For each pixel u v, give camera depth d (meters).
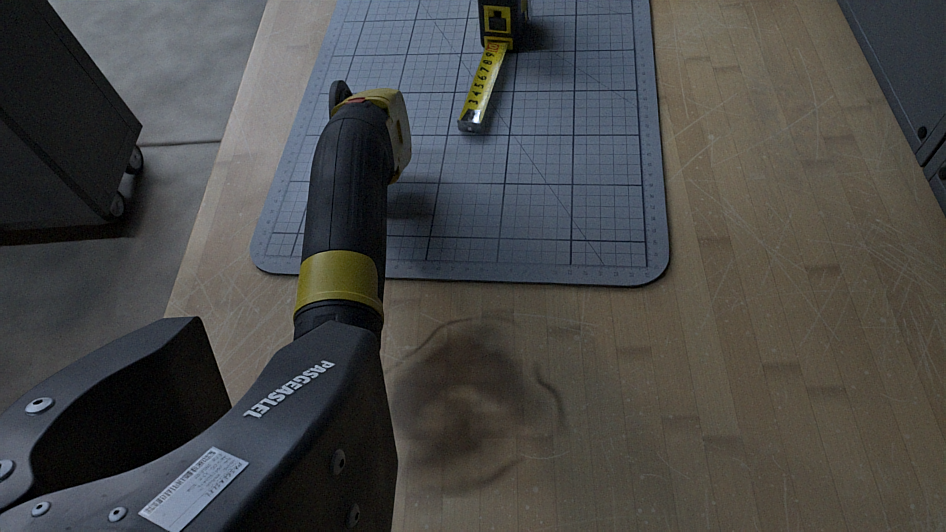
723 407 0.354
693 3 0.553
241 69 2.103
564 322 0.394
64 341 1.574
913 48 0.429
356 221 0.289
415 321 0.407
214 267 0.450
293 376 0.159
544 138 0.479
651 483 0.336
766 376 0.361
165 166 1.884
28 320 1.622
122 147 1.697
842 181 0.430
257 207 0.477
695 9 0.548
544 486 0.341
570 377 0.374
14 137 1.378
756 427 0.346
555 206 0.442
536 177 0.459
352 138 0.319
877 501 0.319
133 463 0.173
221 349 0.411
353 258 0.278
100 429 0.161
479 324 0.400
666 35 0.534
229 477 0.127
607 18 0.550
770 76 0.493
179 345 0.187
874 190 0.423
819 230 0.411
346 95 0.440
